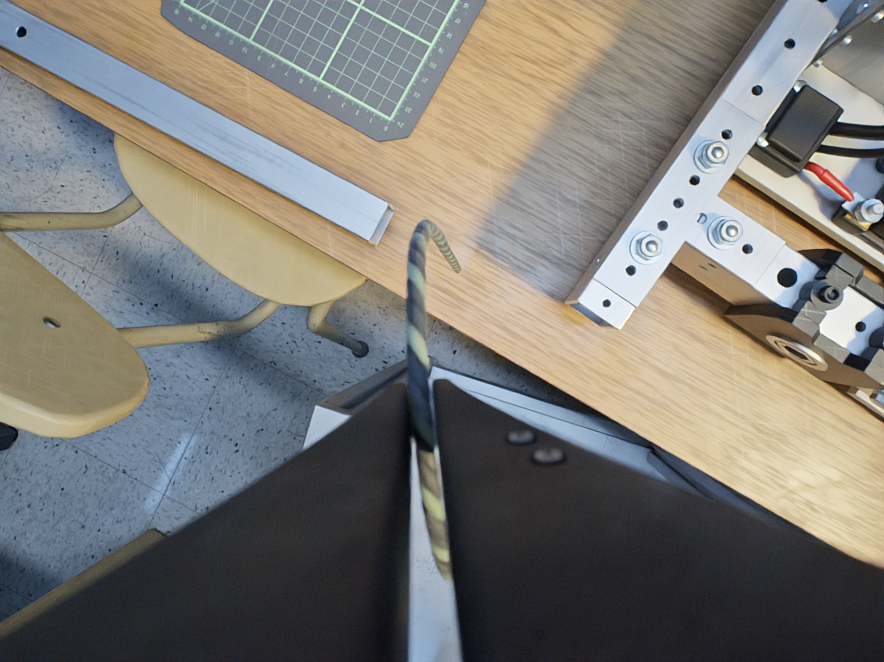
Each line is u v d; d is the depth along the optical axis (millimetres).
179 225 716
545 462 64
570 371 379
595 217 375
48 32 373
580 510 51
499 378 1115
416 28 379
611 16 372
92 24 397
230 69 390
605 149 374
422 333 117
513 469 63
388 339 1129
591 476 59
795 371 368
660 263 296
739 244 293
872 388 296
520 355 381
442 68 378
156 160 718
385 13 380
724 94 295
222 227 714
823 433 368
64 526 1184
